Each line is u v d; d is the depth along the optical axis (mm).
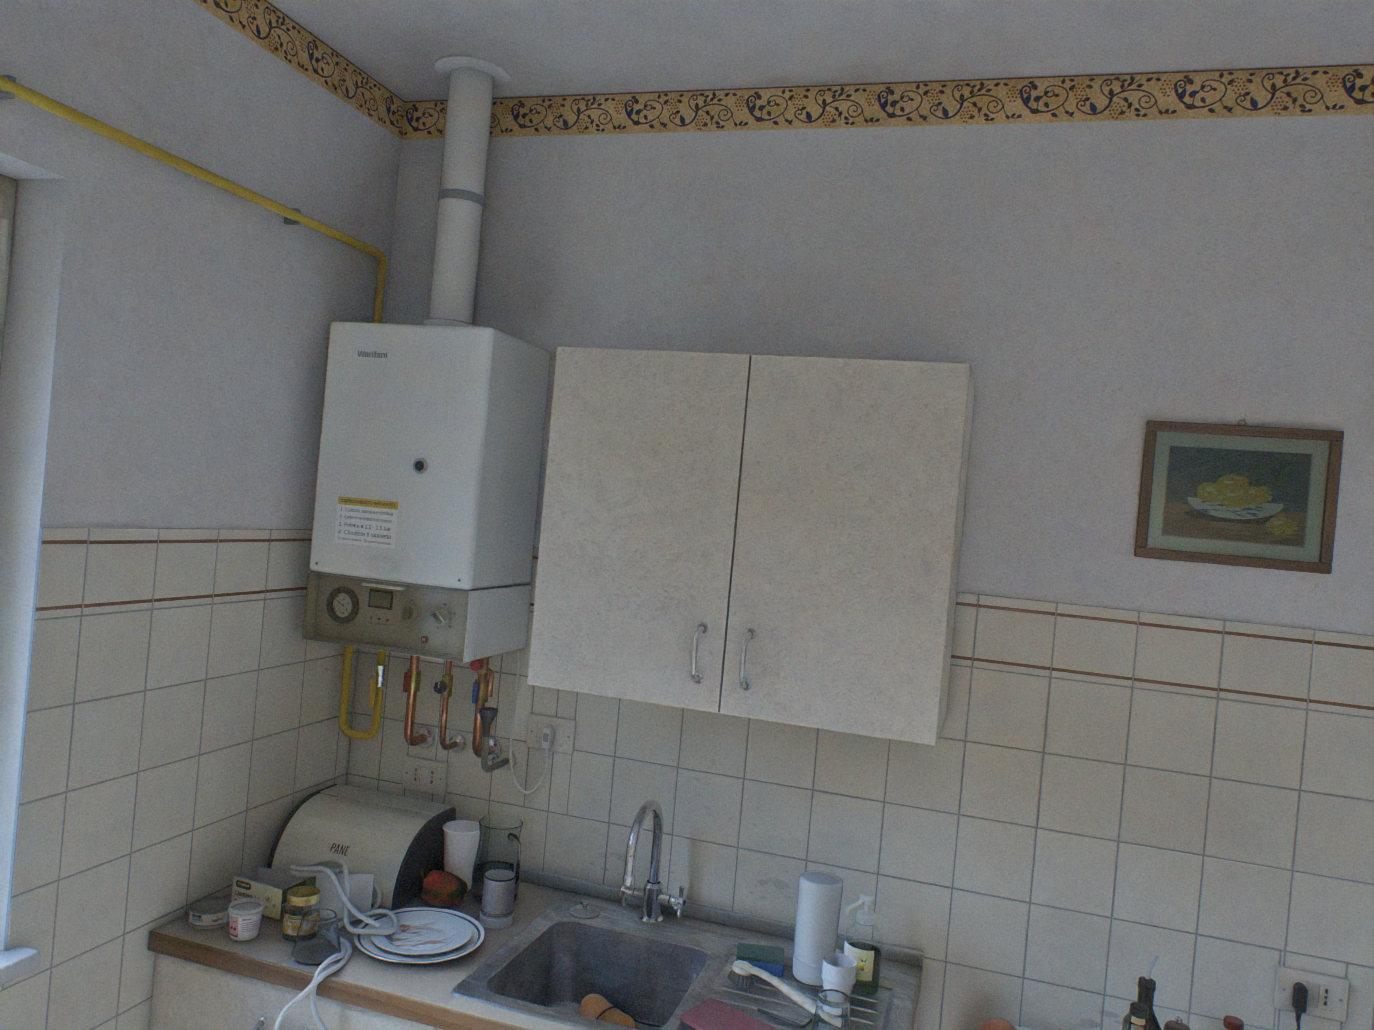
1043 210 2076
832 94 2209
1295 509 1926
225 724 2103
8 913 1665
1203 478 1974
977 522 2101
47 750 1706
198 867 2064
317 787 2416
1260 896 1928
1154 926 1981
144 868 1929
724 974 1990
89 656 1770
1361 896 1879
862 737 2154
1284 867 1917
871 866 2142
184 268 1906
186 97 1877
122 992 1904
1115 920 2001
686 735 2268
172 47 1837
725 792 2239
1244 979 1932
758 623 1886
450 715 2443
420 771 2454
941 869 2100
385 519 2160
